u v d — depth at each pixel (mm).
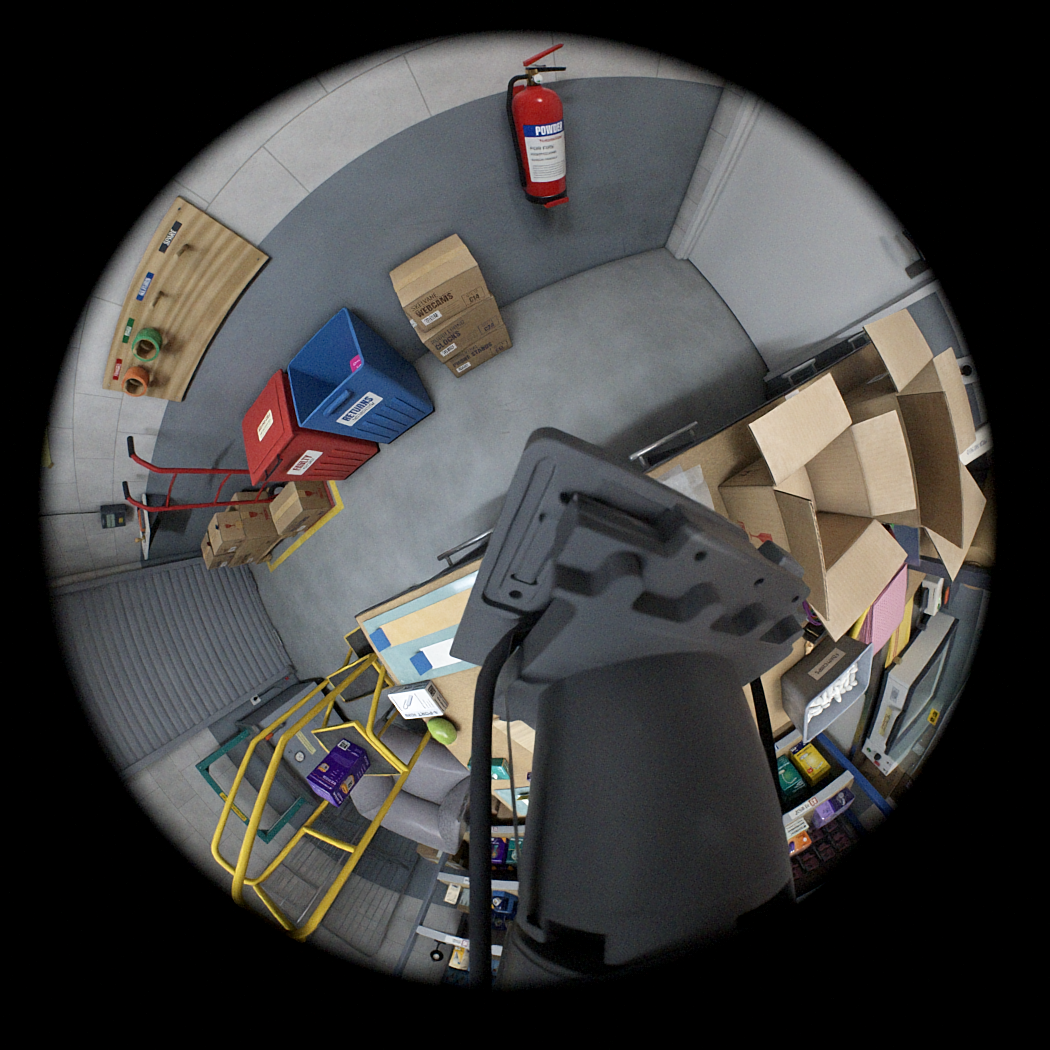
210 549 1010
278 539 1399
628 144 351
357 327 728
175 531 929
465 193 488
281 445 750
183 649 852
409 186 393
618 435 1153
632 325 1086
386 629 435
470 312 831
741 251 637
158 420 433
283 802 838
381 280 699
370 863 860
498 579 64
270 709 1137
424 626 420
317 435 882
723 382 1031
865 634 254
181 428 559
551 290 1132
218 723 831
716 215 588
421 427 1303
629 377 1118
